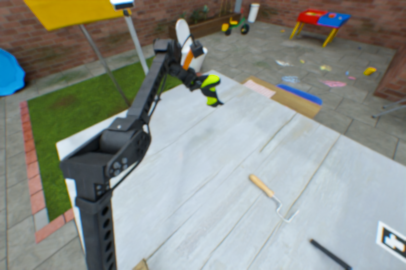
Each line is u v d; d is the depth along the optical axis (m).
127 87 2.320
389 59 2.741
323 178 0.605
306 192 0.570
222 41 3.554
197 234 0.490
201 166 0.653
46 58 2.495
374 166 0.634
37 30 2.244
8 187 1.305
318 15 2.998
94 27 2.667
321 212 0.524
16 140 1.660
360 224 0.498
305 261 0.440
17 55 2.261
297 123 0.809
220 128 0.798
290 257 0.447
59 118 1.876
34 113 1.958
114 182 0.614
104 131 0.263
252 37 3.688
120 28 2.944
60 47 2.530
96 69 2.746
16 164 1.456
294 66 2.651
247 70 2.591
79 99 2.140
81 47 2.718
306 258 0.445
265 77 2.423
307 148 0.702
